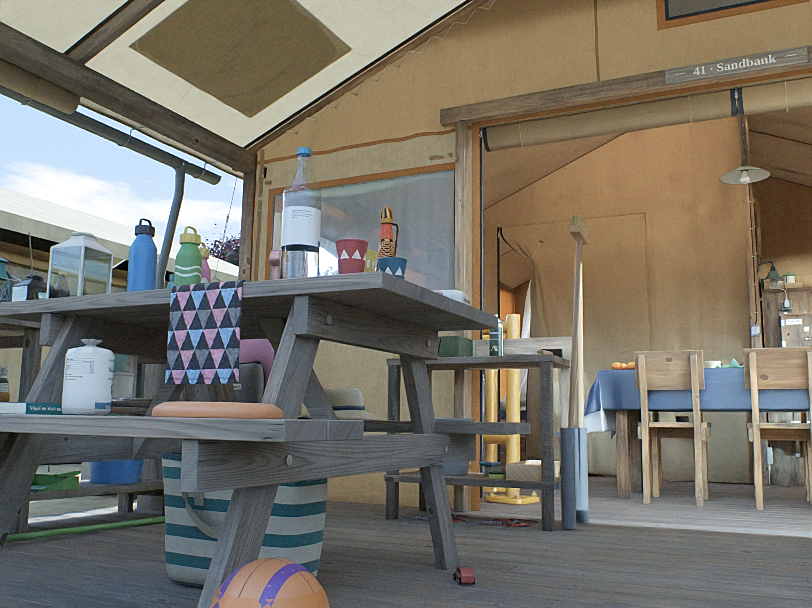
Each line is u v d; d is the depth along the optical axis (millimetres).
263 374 2632
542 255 6560
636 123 3754
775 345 5732
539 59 3989
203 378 1662
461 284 3911
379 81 4421
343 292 1566
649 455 4320
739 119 4942
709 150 6050
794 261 8094
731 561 2453
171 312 1732
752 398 4052
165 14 3612
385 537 2893
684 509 3950
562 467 3193
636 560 2463
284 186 4617
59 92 3559
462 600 1897
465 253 3939
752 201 5818
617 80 3701
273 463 1451
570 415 3225
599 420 4539
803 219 8110
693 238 6005
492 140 4085
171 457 2023
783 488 5274
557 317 6409
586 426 4582
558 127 3920
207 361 1664
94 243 2130
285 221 1696
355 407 2498
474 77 4158
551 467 3146
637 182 6283
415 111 4268
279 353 1597
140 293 1794
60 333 1950
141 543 2650
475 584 2079
